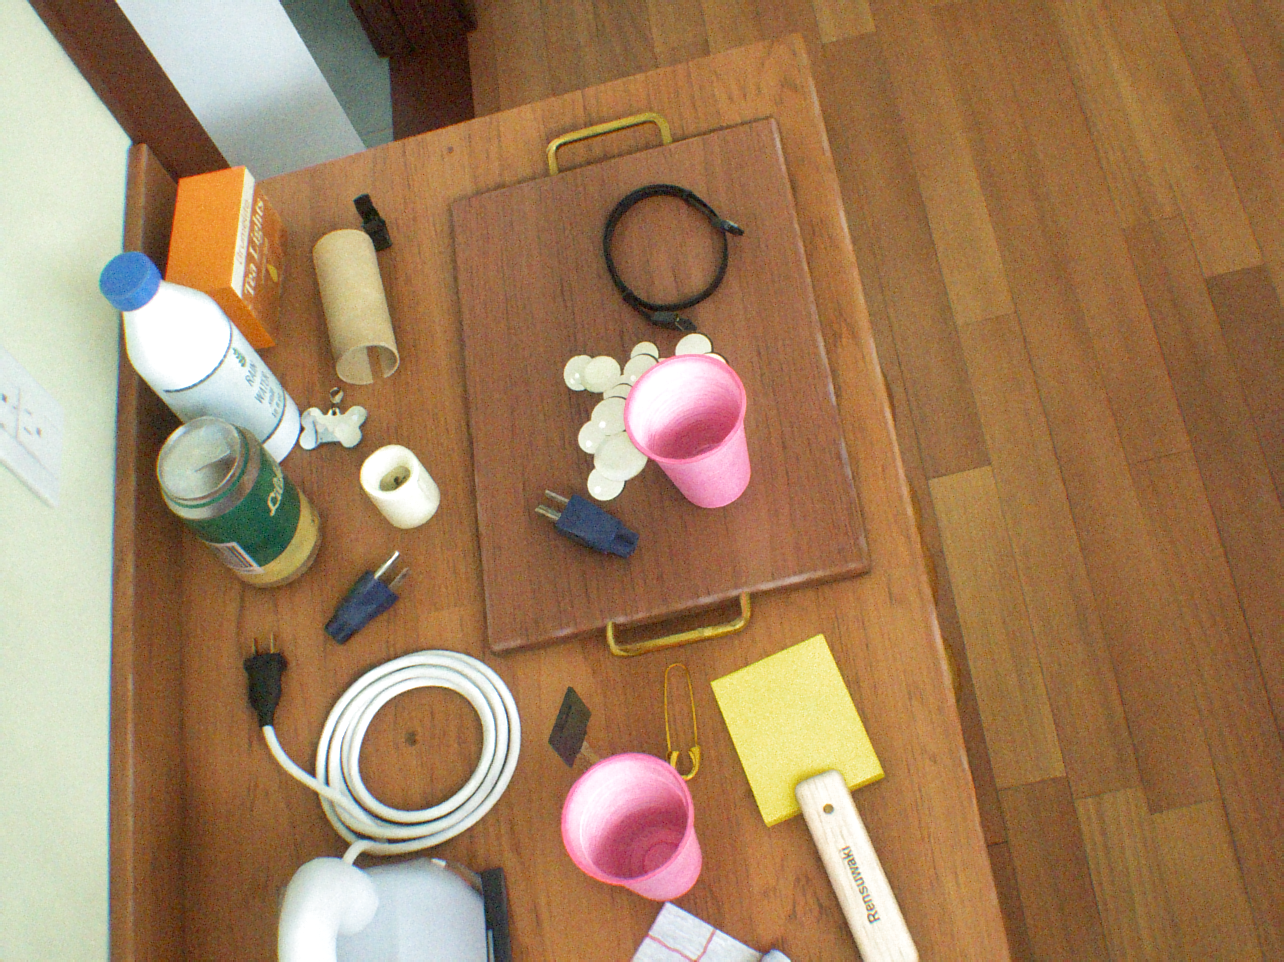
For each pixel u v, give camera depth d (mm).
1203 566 1966
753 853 1002
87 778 1020
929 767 1000
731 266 1174
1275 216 2148
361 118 2590
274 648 1128
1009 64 2353
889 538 1072
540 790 1051
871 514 1082
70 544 1068
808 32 2461
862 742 1007
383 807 1057
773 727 1028
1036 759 1912
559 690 1078
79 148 1206
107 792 1040
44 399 1064
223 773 1107
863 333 1142
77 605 1059
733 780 1025
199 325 1094
